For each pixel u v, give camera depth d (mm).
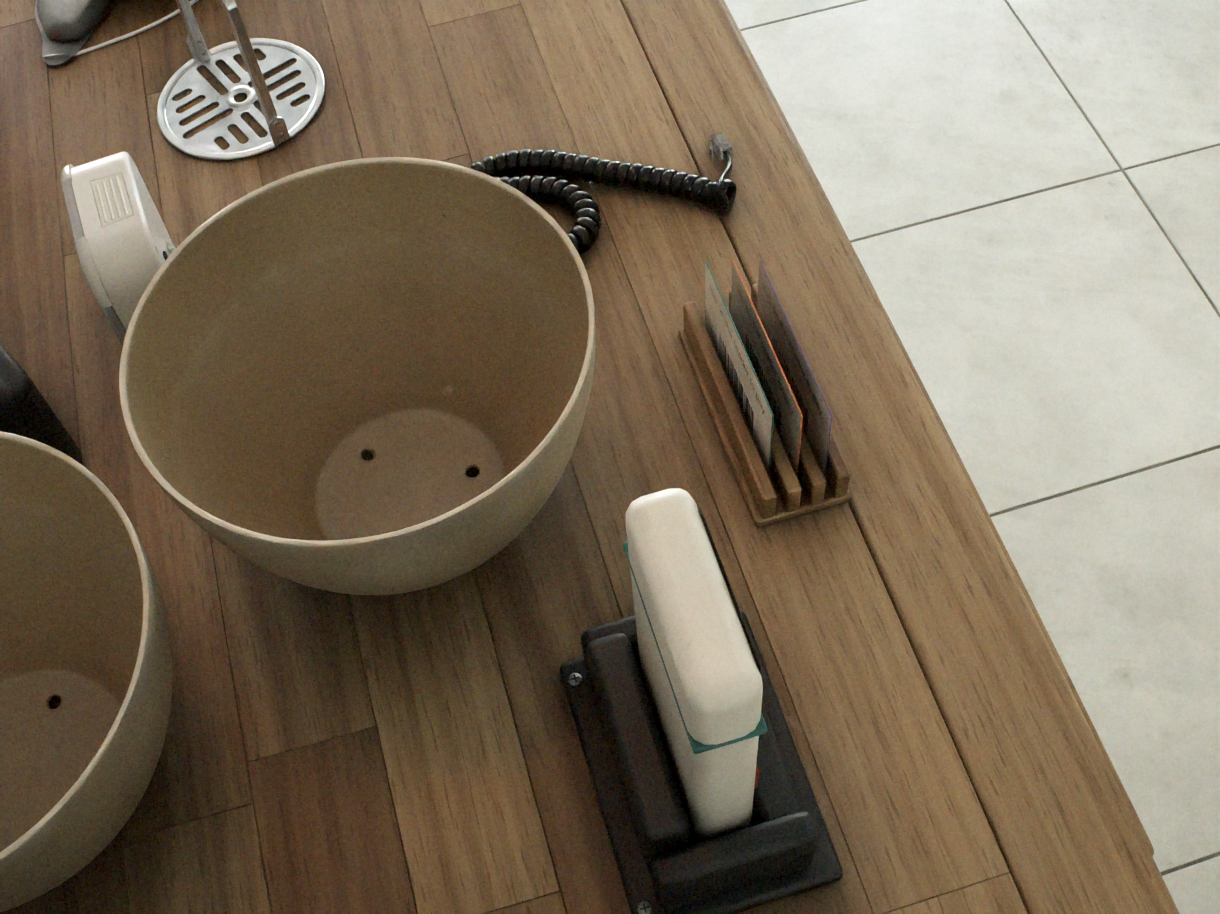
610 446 633
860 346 651
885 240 1865
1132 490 1636
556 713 567
